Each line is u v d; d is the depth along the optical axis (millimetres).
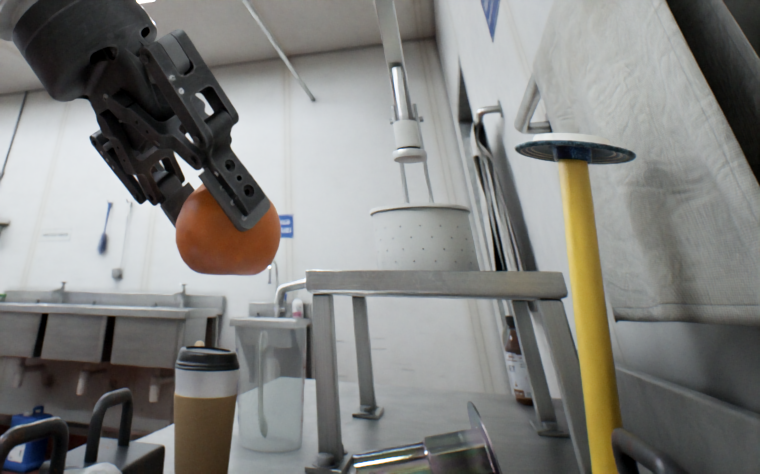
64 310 3195
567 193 392
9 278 4147
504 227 1511
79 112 4859
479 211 2870
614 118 437
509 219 1445
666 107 367
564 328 499
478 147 1576
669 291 372
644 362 677
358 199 3527
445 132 3568
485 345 2857
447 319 2983
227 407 439
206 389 438
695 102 302
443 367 2869
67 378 3556
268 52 4308
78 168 4506
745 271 311
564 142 379
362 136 3761
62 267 4034
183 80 232
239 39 4104
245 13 3727
